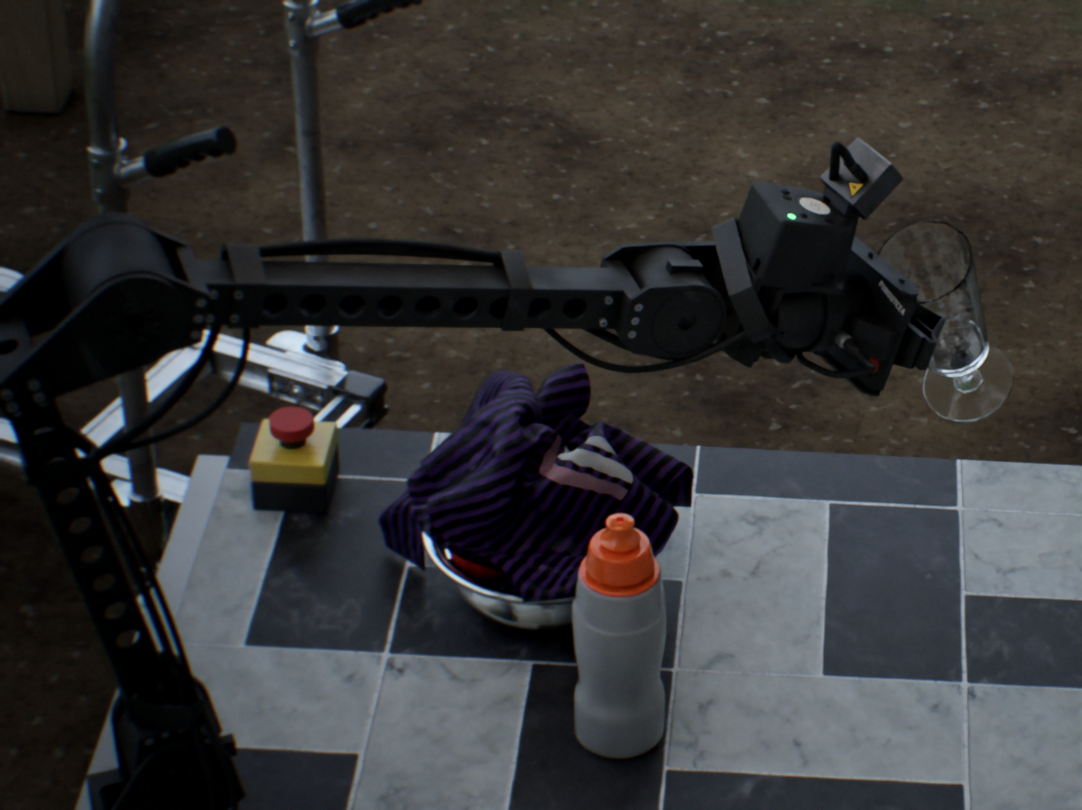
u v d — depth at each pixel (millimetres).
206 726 2010
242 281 1863
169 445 3832
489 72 4744
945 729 2359
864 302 2104
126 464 3333
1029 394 4048
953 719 2370
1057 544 2576
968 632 2466
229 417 3893
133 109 4577
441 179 4449
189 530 2526
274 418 2534
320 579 2475
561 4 4962
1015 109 4740
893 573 2528
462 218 4356
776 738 2338
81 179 4389
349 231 4307
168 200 4352
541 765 2295
